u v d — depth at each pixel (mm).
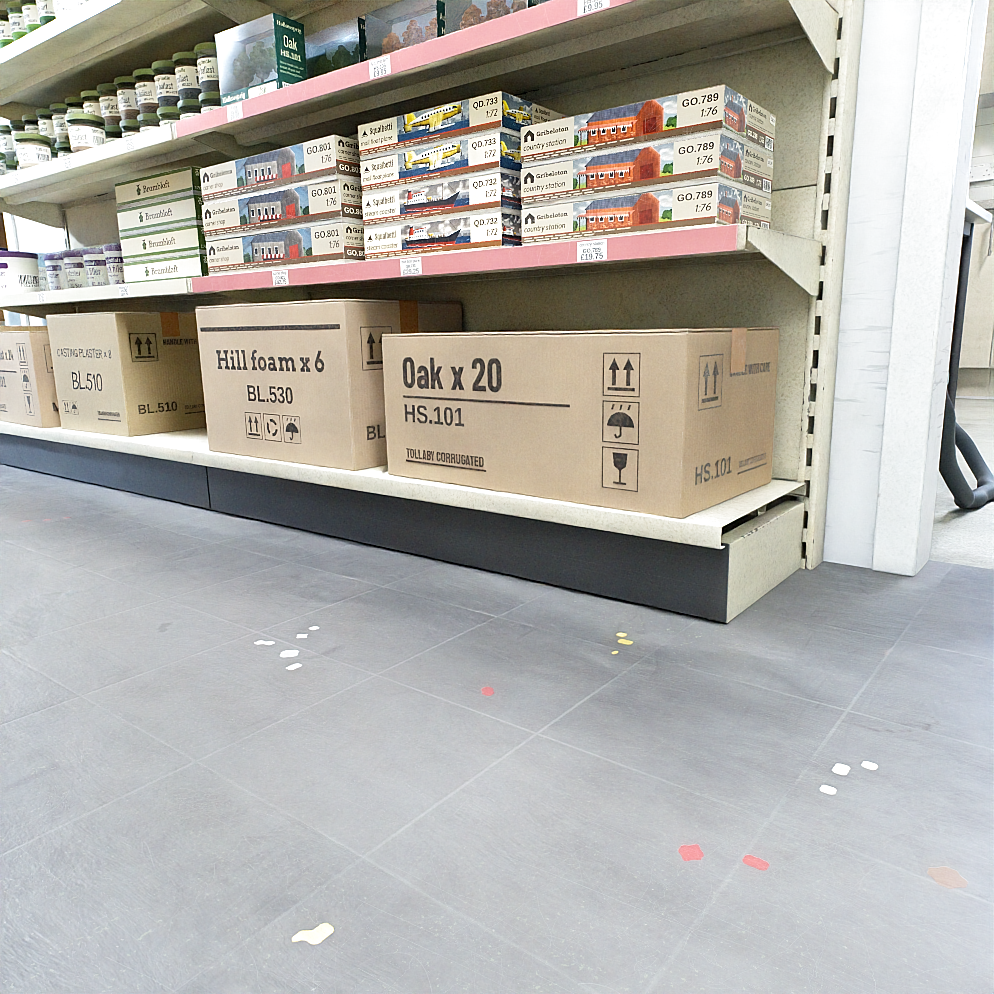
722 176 975
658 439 1011
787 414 1233
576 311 1436
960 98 1067
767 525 1110
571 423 1095
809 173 1155
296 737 763
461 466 1246
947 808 636
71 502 1865
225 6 1642
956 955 491
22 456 2325
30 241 2853
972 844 592
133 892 558
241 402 1578
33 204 2476
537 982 474
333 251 1388
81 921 532
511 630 1021
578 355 1069
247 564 1337
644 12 1071
